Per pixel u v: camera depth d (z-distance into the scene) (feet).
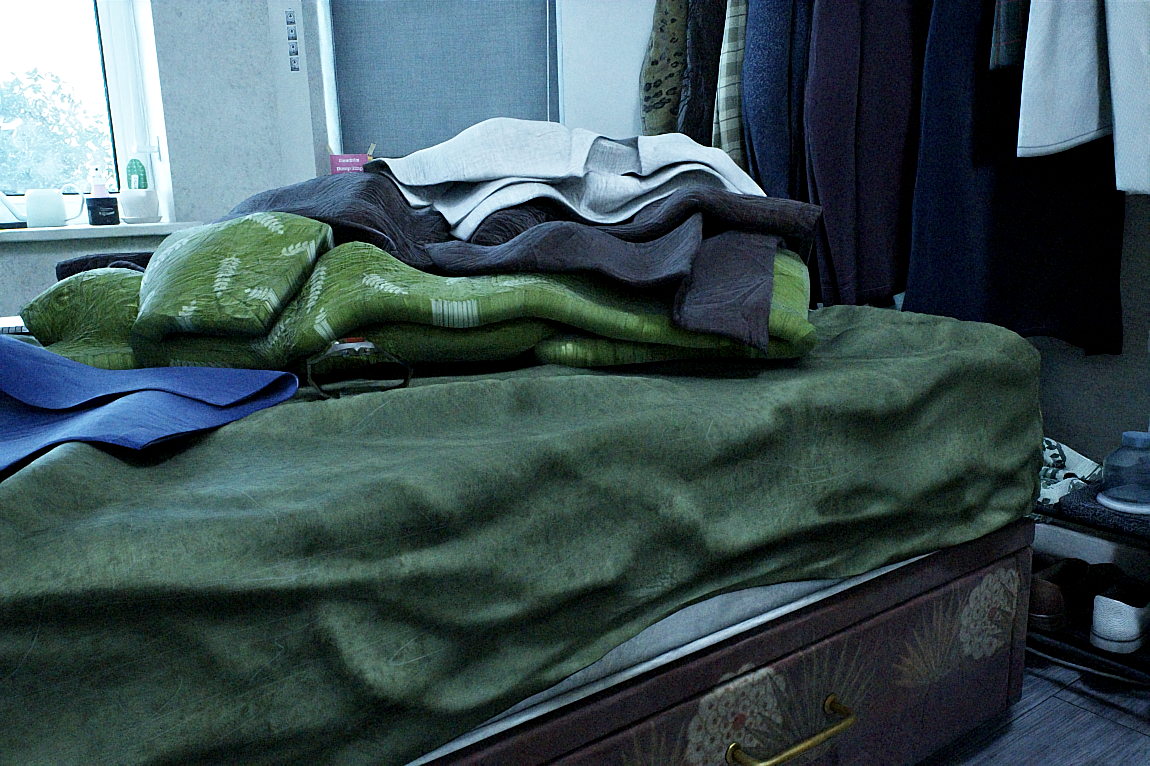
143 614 1.793
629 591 2.505
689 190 3.357
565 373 3.090
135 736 1.773
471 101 7.270
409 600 2.122
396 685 2.113
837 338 3.506
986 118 4.551
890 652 3.353
